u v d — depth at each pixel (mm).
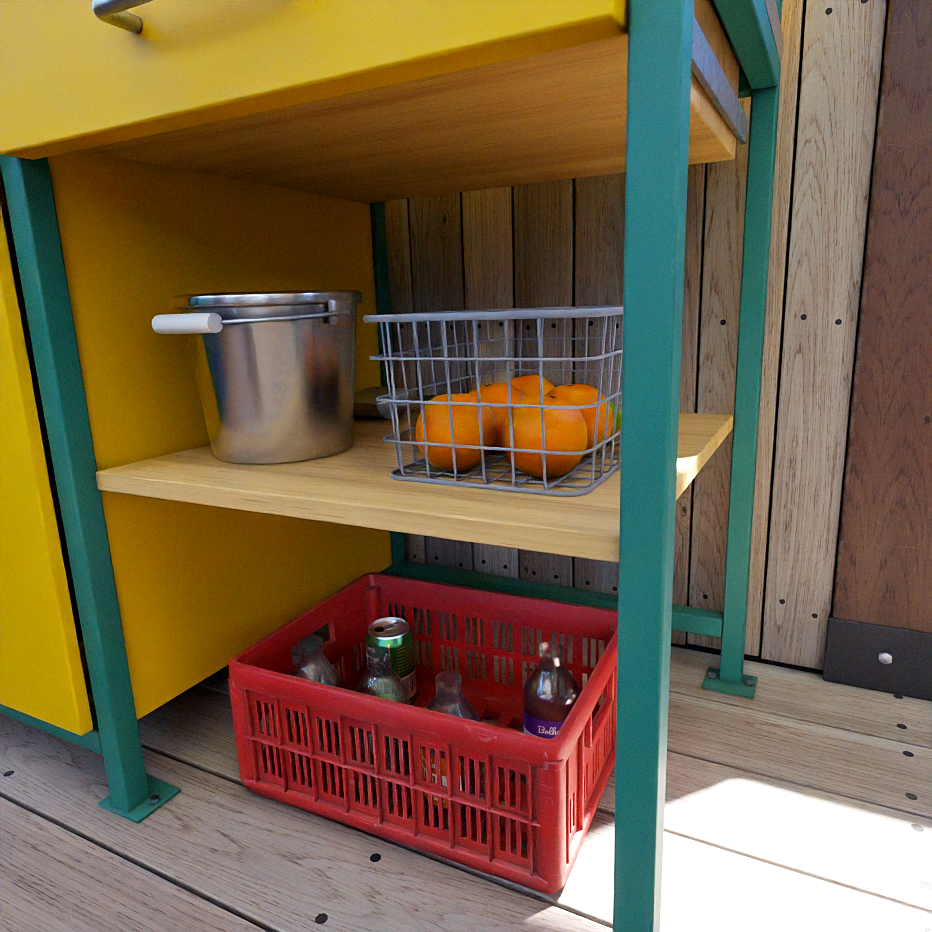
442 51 410
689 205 978
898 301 881
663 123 380
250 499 626
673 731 916
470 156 765
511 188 1095
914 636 953
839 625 995
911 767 831
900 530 936
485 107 576
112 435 749
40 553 726
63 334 684
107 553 744
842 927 624
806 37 876
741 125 799
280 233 949
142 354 774
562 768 630
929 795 784
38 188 652
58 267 674
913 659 960
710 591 1087
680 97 374
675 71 372
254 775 805
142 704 809
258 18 463
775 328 964
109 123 547
